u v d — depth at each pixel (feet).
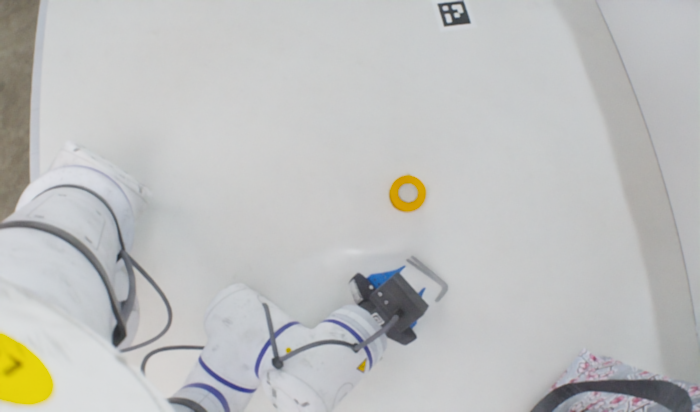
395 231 2.601
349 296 2.531
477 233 2.598
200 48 2.829
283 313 2.014
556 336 2.480
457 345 2.477
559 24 2.868
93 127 2.729
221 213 2.621
